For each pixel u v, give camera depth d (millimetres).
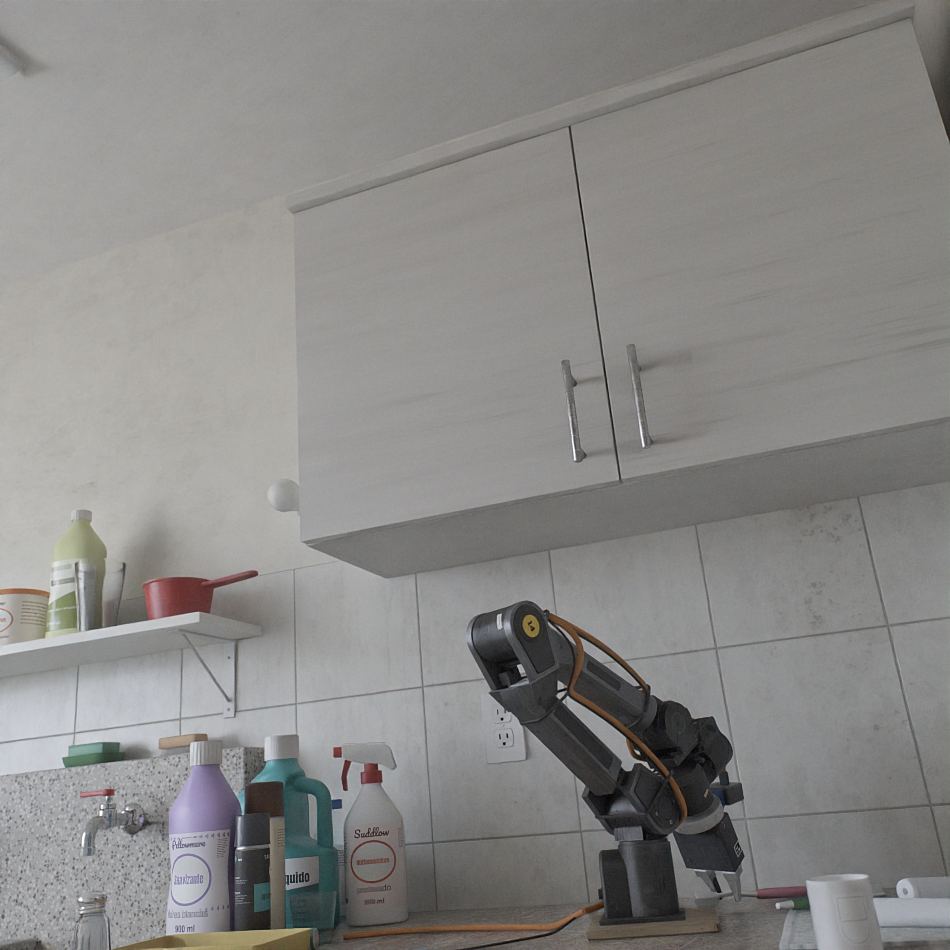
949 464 1303
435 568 1625
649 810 1092
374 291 1486
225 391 1925
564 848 1425
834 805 1313
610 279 1342
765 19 1675
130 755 1750
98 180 1933
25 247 2131
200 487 1876
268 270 1980
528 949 1019
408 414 1396
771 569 1437
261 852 1226
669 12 1640
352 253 1525
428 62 1703
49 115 1748
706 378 1247
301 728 1641
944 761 1282
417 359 1419
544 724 1067
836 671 1362
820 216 1256
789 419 1191
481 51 1689
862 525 1408
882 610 1364
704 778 1196
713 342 1258
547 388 1327
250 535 1799
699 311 1278
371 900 1355
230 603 1769
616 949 970
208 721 1712
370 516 1368
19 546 2002
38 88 1683
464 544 1489
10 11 1522
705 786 1192
